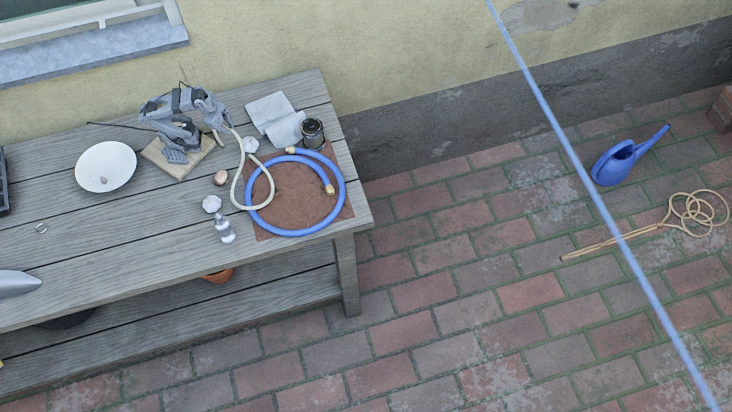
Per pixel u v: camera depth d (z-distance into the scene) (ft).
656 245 8.623
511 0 6.943
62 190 6.048
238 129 6.363
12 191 6.051
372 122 8.025
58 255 5.715
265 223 5.771
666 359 7.866
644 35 8.241
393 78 7.435
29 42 5.744
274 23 6.202
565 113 9.263
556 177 9.174
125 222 5.868
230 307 7.373
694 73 9.428
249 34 6.222
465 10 6.856
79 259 5.692
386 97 7.691
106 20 5.796
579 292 8.312
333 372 7.854
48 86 6.007
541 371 7.819
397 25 6.733
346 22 6.478
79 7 5.535
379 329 8.112
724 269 8.437
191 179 6.099
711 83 9.836
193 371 7.888
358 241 8.725
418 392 7.719
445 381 7.778
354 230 5.867
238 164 6.159
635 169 9.219
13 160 6.225
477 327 8.104
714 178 9.123
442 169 9.272
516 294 8.313
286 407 7.658
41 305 5.485
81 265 5.663
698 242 8.635
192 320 7.304
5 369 7.061
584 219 8.835
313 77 6.676
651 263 8.496
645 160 9.291
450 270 8.493
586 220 8.826
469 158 9.358
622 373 7.791
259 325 8.164
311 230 5.734
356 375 7.832
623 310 8.183
